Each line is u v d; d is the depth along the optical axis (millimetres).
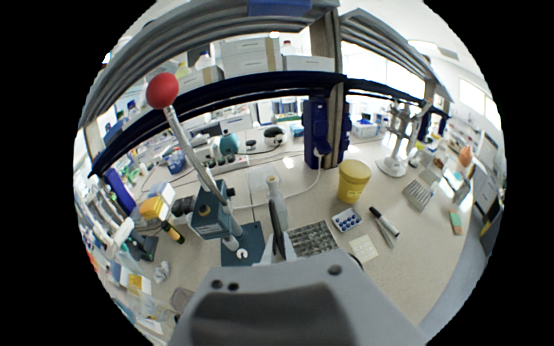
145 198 391
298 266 56
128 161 1242
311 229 332
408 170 525
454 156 618
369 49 467
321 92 370
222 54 183
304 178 542
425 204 321
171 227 274
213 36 275
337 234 334
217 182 235
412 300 117
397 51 345
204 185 206
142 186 571
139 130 201
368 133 864
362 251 279
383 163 559
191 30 154
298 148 764
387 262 235
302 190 487
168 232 261
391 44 280
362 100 4472
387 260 239
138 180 657
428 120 706
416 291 132
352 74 4490
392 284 182
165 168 747
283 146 800
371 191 448
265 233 355
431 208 319
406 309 106
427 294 102
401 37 188
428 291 107
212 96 259
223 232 184
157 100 53
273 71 233
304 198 455
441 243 197
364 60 3534
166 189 444
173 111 76
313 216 392
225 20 179
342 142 515
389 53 412
